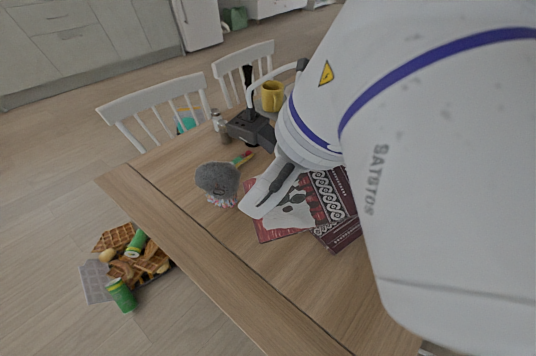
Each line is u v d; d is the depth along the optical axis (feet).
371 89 0.325
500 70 0.234
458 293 0.211
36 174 4.884
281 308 1.290
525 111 0.213
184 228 1.595
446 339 0.221
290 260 1.470
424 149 0.254
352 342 1.197
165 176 1.898
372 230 0.324
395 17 0.315
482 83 0.236
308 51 9.618
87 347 3.006
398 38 0.306
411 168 0.263
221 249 1.504
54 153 5.306
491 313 0.192
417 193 0.254
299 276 1.407
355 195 0.382
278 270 1.427
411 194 0.259
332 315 1.275
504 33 0.250
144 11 7.107
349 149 0.379
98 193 4.609
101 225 4.152
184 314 3.281
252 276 1.399
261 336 1.203
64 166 5.054
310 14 13.122
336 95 0.420
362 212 0.355
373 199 0.314
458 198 0.223
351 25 0.374
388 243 0.288
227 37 10.408
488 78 0.235
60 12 5.800
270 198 0.731
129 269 3.383
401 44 0.301
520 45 0.241
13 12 5.254
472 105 0.234
